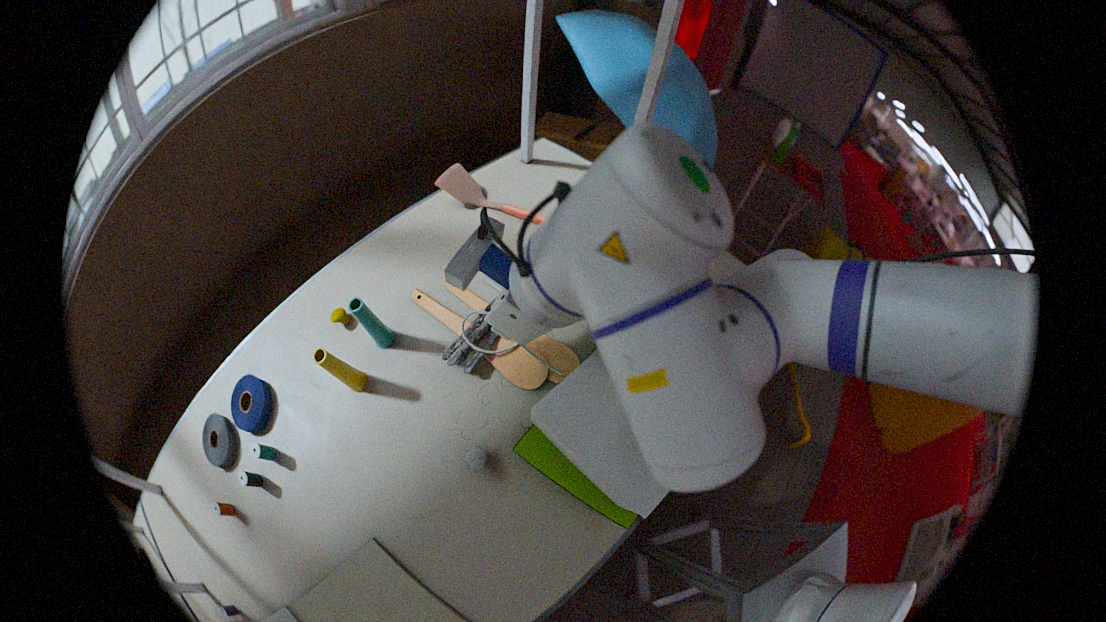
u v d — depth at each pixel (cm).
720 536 86.7
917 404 75.8
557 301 24.3
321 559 25.6
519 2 91.1
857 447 102.4
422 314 52.7
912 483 73.5
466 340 46.1
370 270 56.9
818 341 17.0
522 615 26.6
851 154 441.4
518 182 74.8
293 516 28.6
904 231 288.0
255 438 34.1
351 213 106.9
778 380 128.0
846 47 235.3
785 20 297.9
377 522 32.3
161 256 37.3
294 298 51.3
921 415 70.6
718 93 392.8
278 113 56.4
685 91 69.8
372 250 59.7
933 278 8.0
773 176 247.3
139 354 31.1
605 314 19.1
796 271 20.1
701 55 264.5
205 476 24.5
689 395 16.3
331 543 28.0
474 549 32.5
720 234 15.3
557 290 23.3
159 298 39.9
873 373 12.6
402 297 54.2
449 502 36.2
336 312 47.6
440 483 37.7
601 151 117.5
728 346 17.0
